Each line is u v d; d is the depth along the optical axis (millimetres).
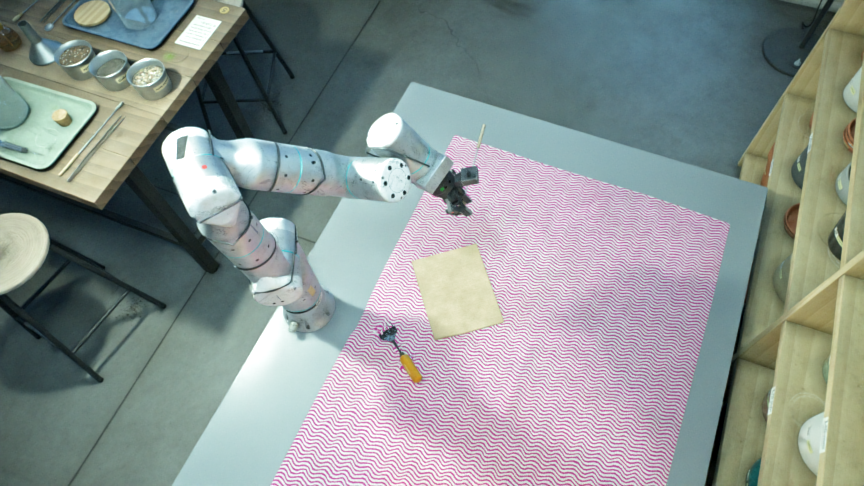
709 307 1788
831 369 1287
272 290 1414
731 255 1867
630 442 1616
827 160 1873
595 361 1724
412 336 1777
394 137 1327
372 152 2110
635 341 1748
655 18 3356
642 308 1795
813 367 1570
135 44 2105
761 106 3033
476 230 1944
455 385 1707
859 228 1432
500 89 3154
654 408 1655
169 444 2357
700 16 3349
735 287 1816
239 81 3254
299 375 1740
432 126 2154
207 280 2691
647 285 1829
